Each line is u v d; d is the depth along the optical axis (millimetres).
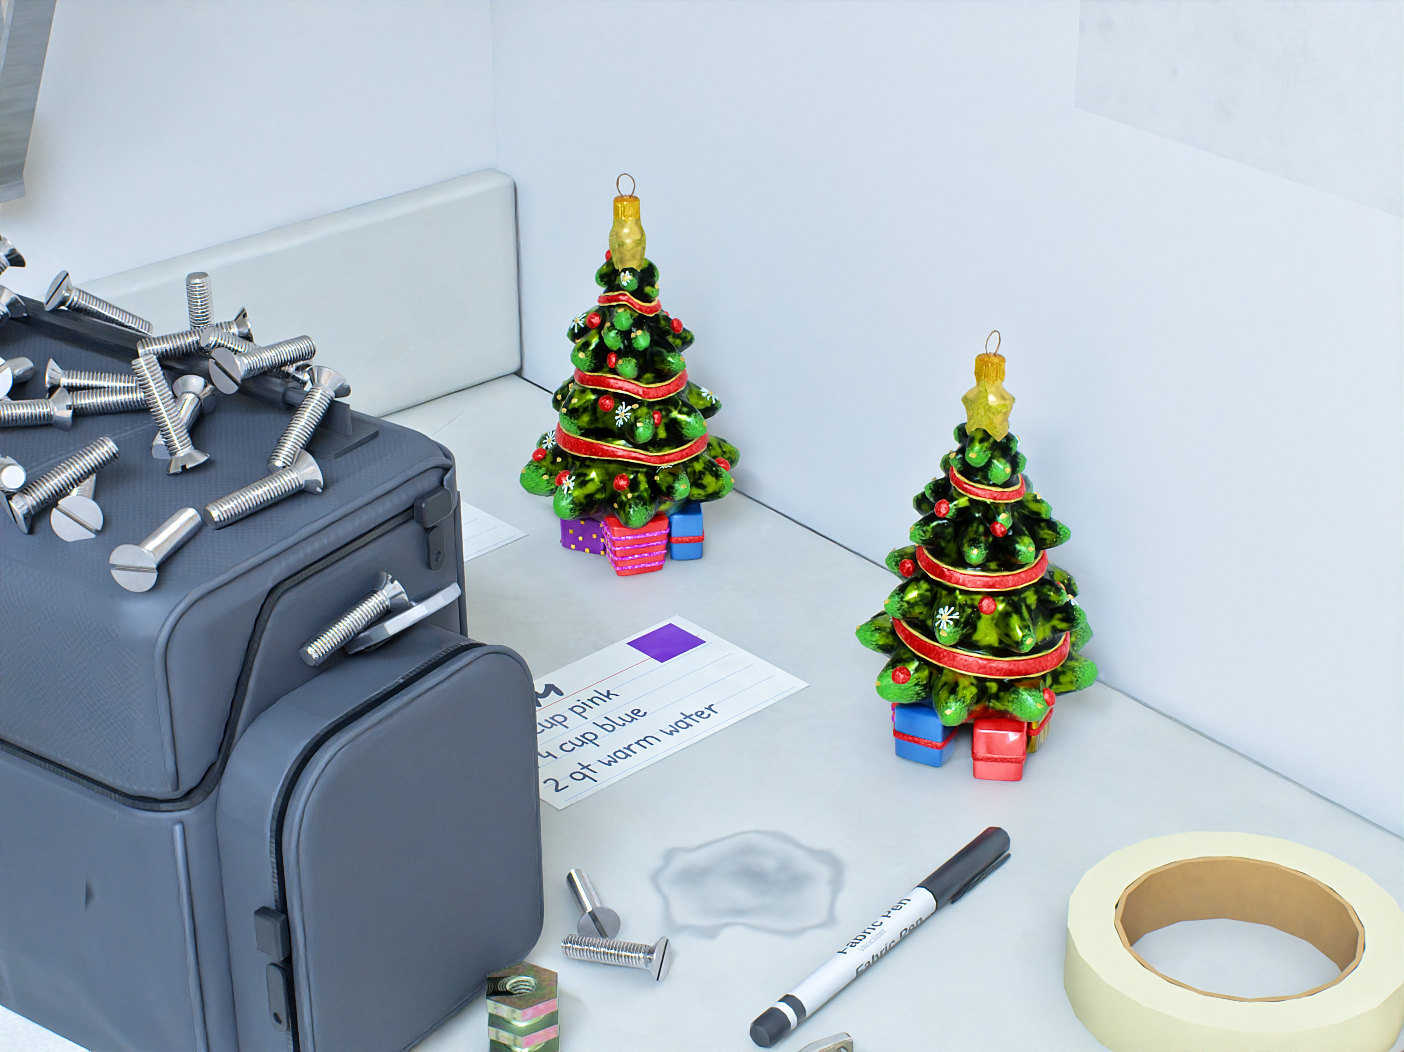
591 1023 893
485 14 1276
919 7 1057
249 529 808
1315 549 985
